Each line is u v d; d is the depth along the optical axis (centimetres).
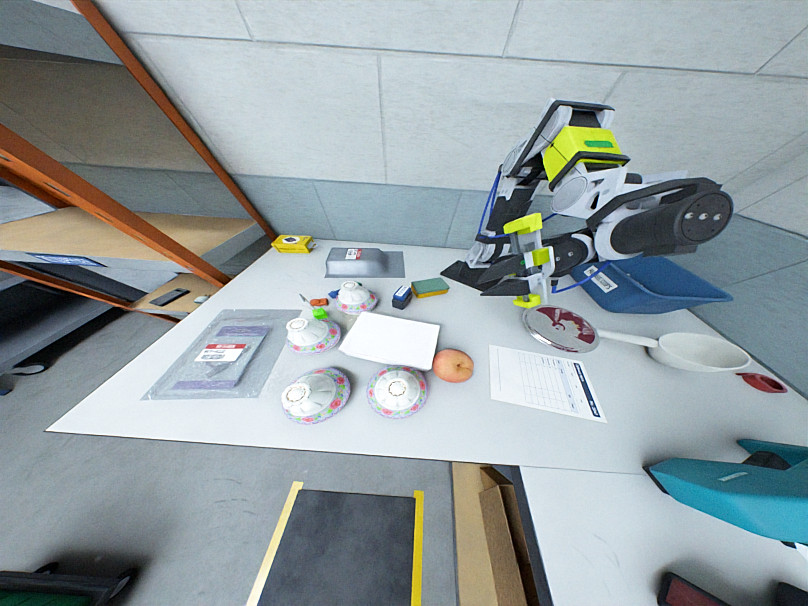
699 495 20.4
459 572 56.0
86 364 110.5
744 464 22.6
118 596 59.6
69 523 69.3
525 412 30.2
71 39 25.7
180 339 36.5
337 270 52.7
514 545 59.8
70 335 123.2
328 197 52.8
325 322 36.3
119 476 78.5
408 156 42.3
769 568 20.4
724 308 44.4
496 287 23.0
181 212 61.1
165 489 76.5
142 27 28.9
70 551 65.1
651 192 15.3
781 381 36.3
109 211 30.4
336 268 52.4
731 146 37.1
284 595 60.9
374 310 44.4
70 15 25.4
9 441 84.7
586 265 52.7
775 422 31.0
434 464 86.1
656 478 24.1
